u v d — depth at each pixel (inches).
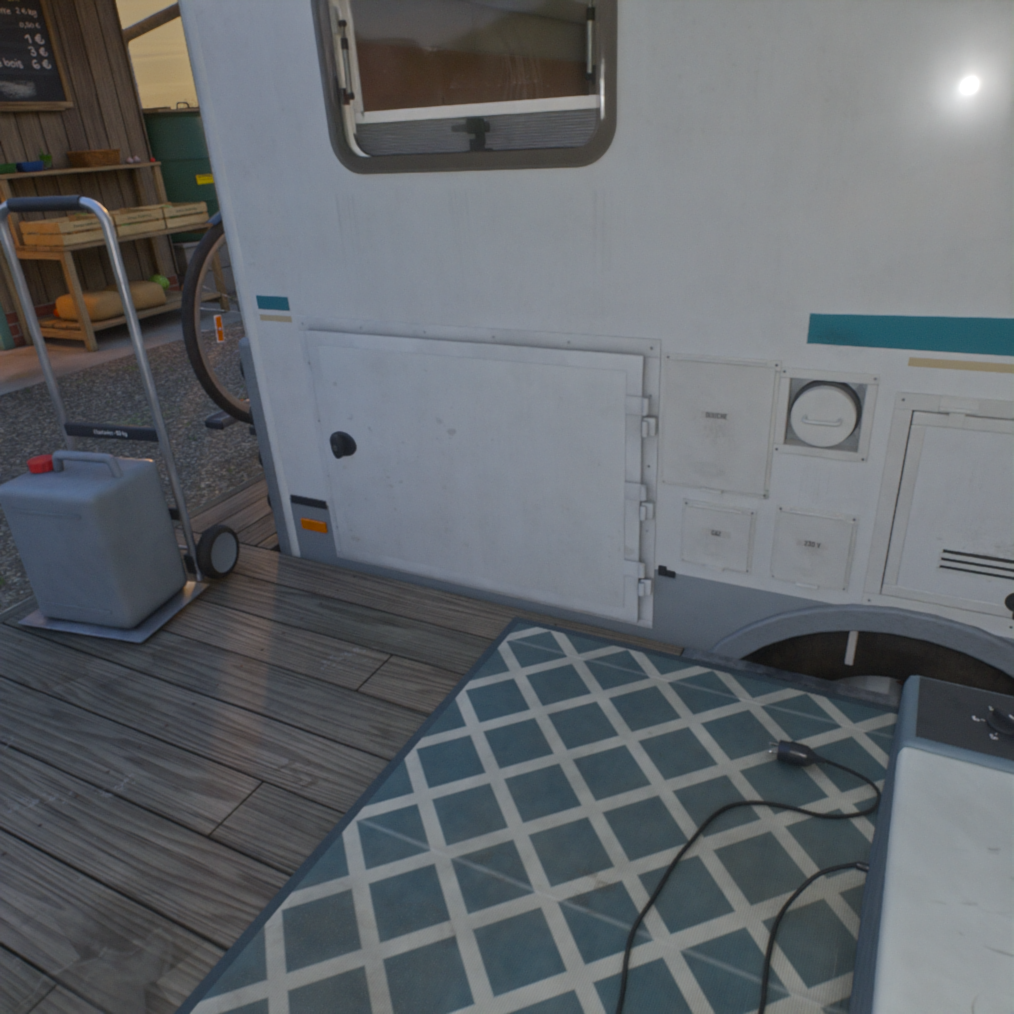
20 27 181.66
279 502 88.99
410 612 78.03
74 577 74.79
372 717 64.31
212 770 59.93
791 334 56.47
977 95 46.21
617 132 56.16
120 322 189.67
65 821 56.13
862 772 56.01
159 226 194.81
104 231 68.74
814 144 50.98
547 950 45.28
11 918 49.28
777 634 66.09
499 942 45.88
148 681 70.33
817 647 71.06
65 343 193.91
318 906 48.67
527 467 70.76
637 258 59.23
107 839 54.46
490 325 67.30
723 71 51.60
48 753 62.61
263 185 71.99
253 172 71.89
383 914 47.93
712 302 58.06
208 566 82.81
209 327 201.51
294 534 89.88
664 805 54.31
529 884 49.27
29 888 51.22
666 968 43.95
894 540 58.90
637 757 58.51
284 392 81.57
